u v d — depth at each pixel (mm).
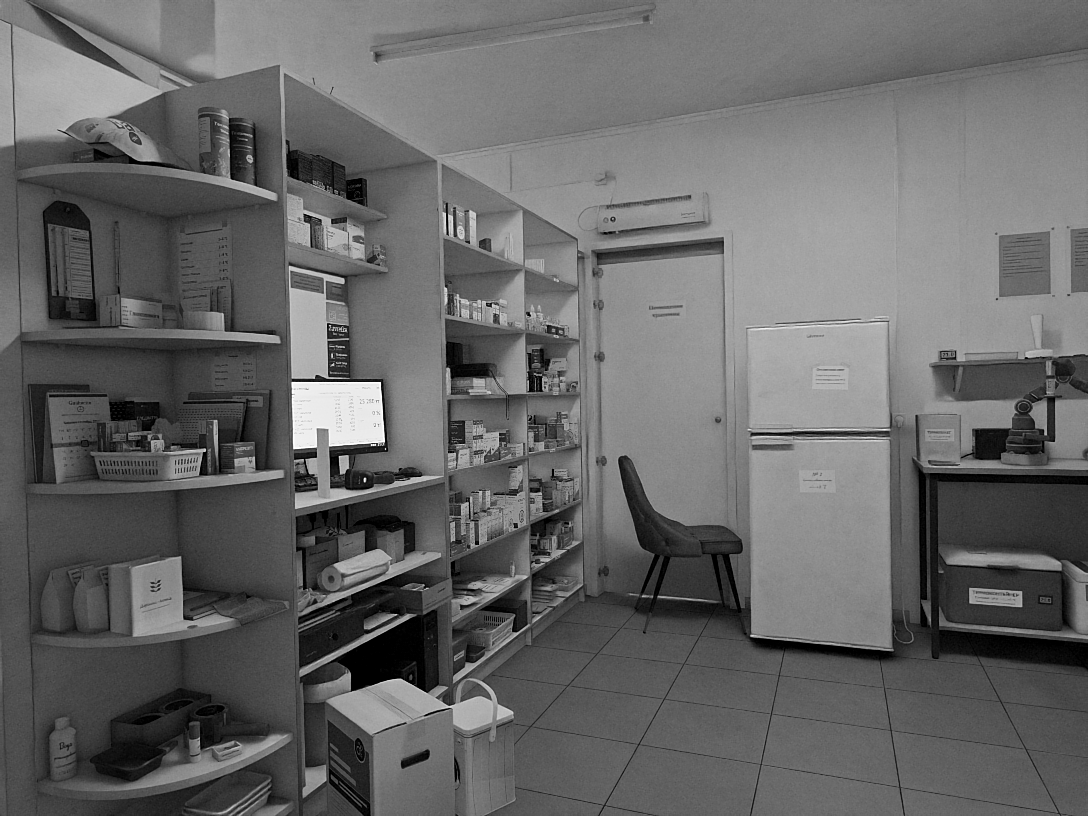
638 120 4190
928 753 2414
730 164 4051
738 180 4036
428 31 3126
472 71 3518
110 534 1965
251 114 2022
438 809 1887
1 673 1699
